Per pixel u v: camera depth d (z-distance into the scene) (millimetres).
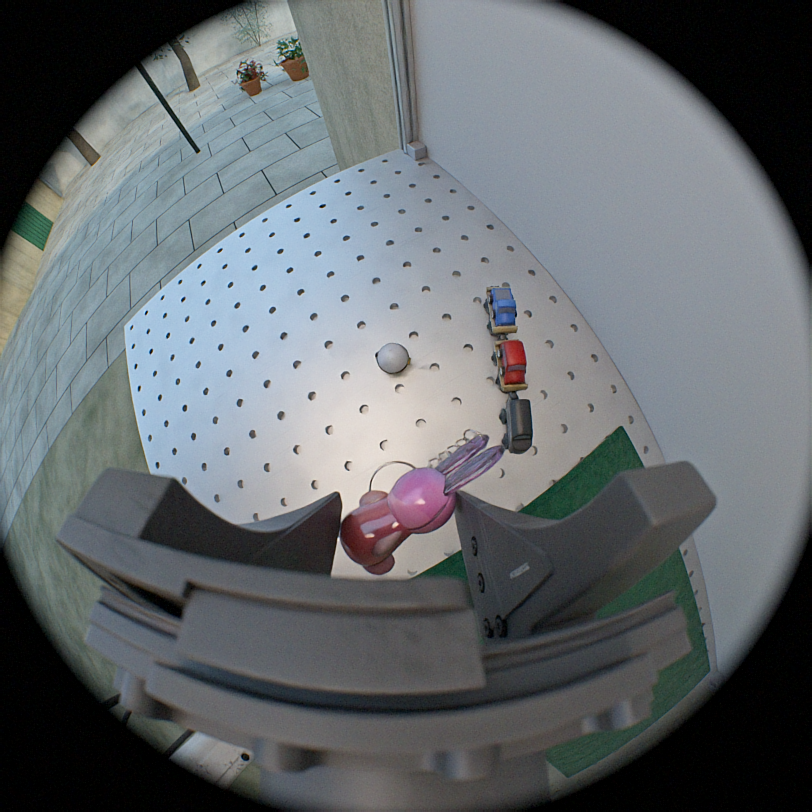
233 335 418
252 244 452
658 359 278
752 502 176
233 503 369
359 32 338
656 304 243
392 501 132
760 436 156
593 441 350
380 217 439
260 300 425
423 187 447
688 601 274
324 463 371
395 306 416
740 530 198
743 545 192
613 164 185
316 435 379
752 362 148
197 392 406
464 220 426
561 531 51
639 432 345
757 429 159
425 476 133
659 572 296
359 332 401
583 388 364
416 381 382
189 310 438
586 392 362
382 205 444
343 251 430
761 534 161
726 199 103
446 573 331
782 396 121
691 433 264
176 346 427
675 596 281
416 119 396
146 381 421
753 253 105
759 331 130
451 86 273
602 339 366
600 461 340
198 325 429
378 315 403
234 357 410
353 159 987
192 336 426
